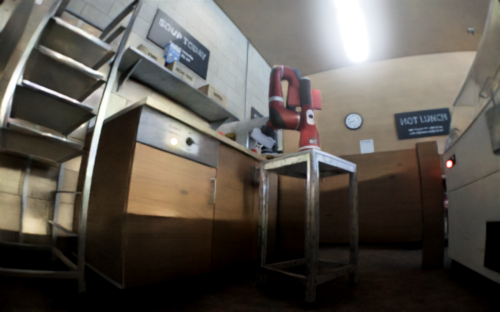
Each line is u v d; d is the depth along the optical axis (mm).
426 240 1284
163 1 1855
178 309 829
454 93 2597
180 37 2037
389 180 1559
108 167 949
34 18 860
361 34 2931
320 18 2775
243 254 1452
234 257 1361
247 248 1502
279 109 1435
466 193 901
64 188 1109
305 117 1393
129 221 792
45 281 758
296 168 1442
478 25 1783
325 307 878
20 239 780
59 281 822
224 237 1295
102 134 1079
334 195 1782
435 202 1306
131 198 812
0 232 725
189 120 1098
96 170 1027
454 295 661
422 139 2848
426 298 747
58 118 841
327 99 3878
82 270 681
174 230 981
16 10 404
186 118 1081
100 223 897
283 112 1428
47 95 645
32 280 706
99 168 1009
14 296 487
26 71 683
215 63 2558
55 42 750
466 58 2460
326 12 2646
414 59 3068
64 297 676
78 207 1096
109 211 865
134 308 764
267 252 1759
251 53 3438
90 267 898
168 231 951
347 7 2440
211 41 2519
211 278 1250
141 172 864
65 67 724
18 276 460
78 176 1183
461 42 2330
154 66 1455
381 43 3018
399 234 1427
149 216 875
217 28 2651
